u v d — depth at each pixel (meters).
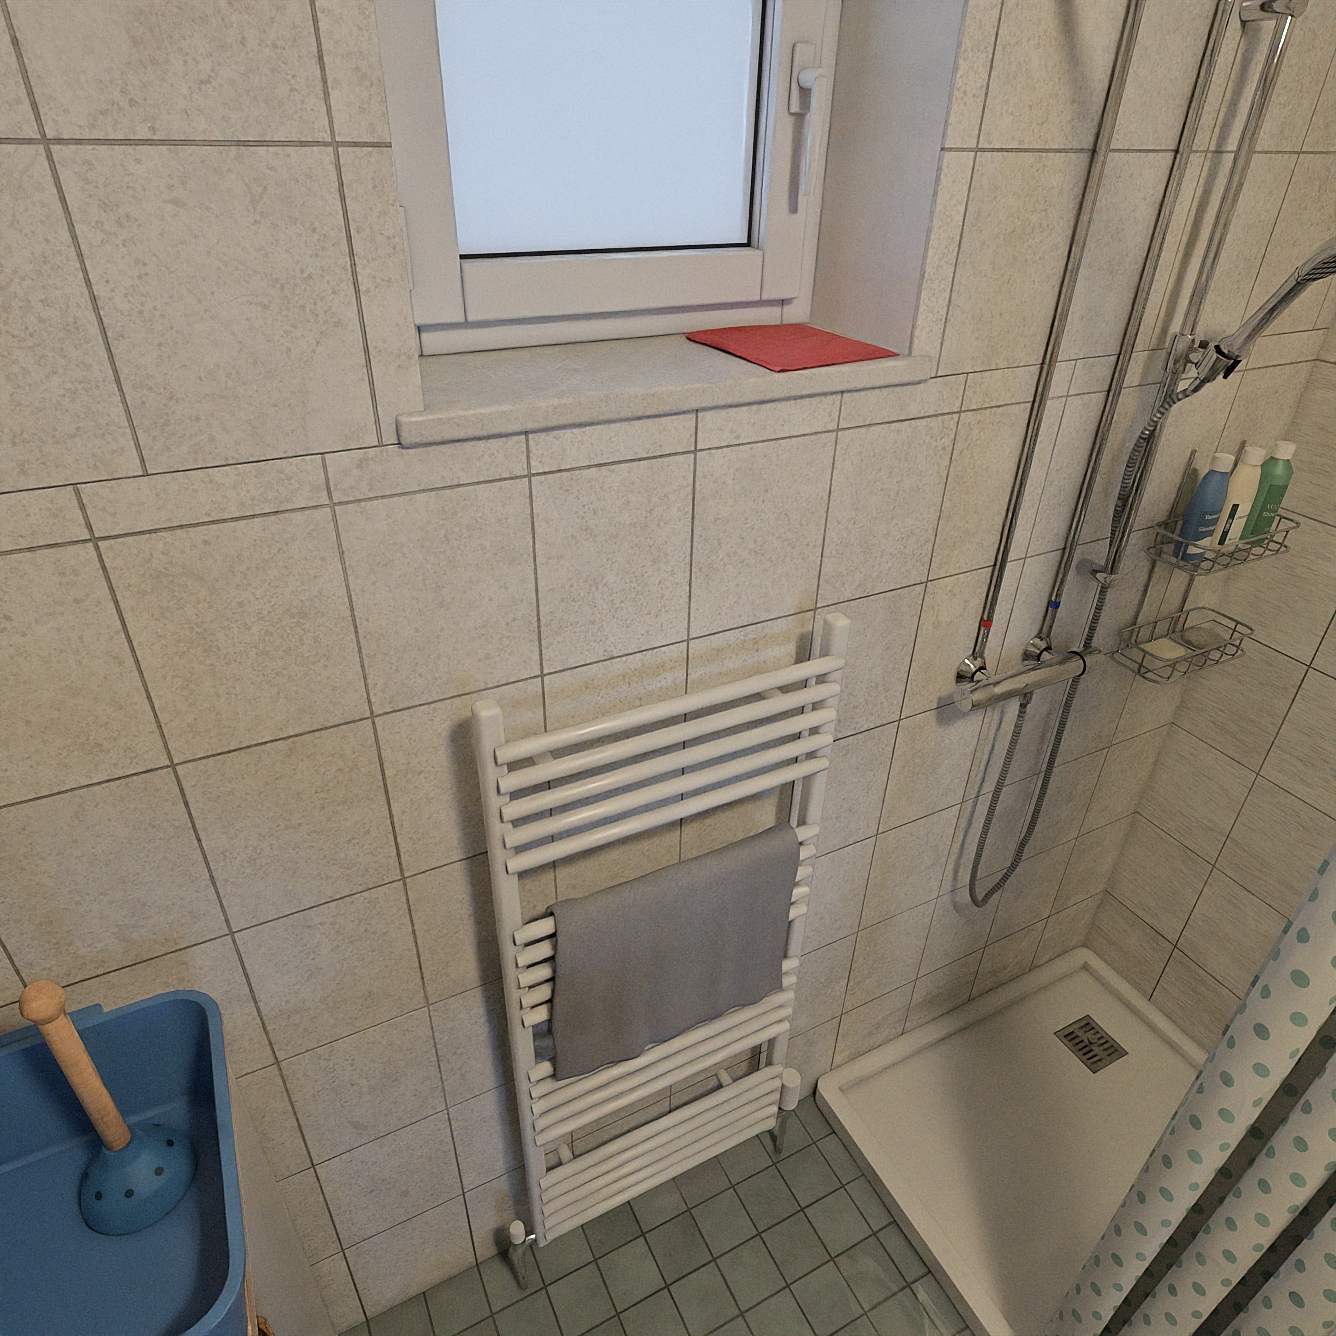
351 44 0.691
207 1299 0.808
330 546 0.875
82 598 0.794
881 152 1.060
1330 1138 0.911
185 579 0.827
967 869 1.790
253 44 0.664
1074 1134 1.859
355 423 0.829
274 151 0.702
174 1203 0.872
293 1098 1.222
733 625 1.173
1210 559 1.483
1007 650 1.487
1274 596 1.643
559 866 1.242
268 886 1.034
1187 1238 1.172
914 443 1.165
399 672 0.978
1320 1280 0.946
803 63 1.039
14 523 0.742
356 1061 1.244
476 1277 1.638
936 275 1.052
